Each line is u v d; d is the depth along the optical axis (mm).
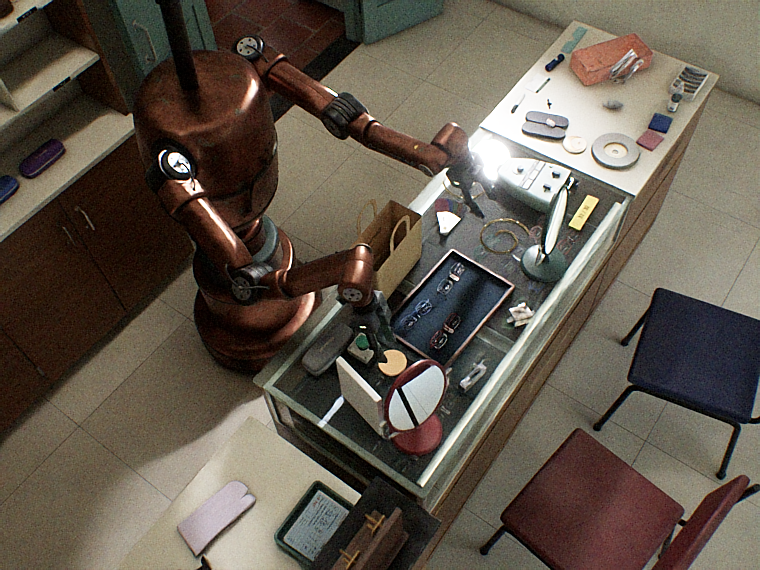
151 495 2734
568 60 2622
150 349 3083
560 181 2229
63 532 2674
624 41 2566
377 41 4125
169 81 2059
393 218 2121
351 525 1648
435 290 2097
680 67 2573
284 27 4234
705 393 2380
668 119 2424
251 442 2024
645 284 3140
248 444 2021
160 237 3023
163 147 1981
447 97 3846
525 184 2227
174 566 1851
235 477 1971
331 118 2028
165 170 1931
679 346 2479
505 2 4211
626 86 2533
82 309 2851
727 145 3559
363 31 4033
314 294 2965
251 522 1902
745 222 3296
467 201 2025
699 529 1783
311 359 1952
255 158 2127
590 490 2223
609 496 2211
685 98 2478
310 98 2083
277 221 3437
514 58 3987
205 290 2677
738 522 2572
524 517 2188
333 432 1889
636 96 2503
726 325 2514
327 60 4056
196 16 2910
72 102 2686
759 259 3182
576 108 2486
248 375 2991
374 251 2135
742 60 3585
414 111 3801
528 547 2188
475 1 4279
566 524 2171
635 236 2854
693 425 2779
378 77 3959
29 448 2863
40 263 2561
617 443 2755
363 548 1603
